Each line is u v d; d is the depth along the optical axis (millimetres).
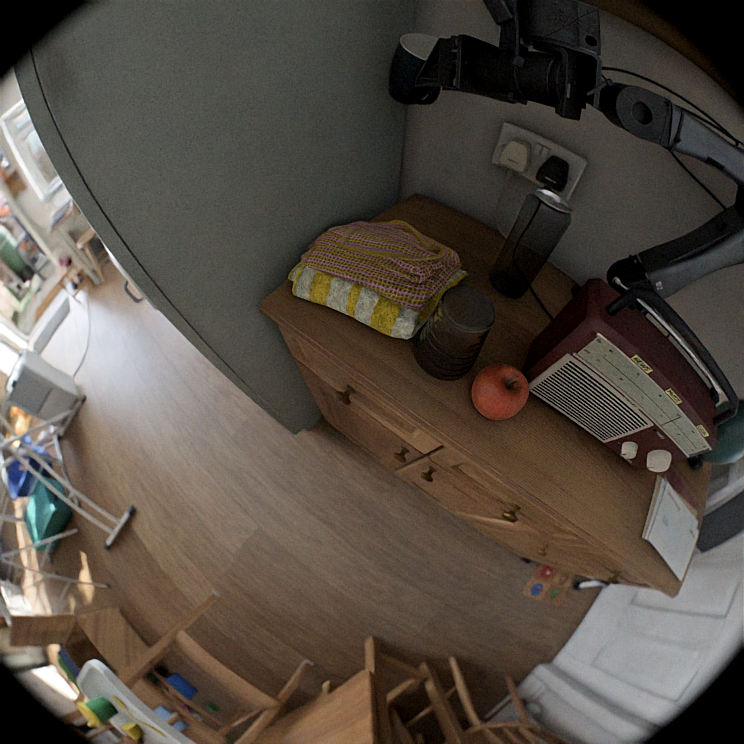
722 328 185
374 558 861
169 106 116
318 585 805
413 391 307
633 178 197
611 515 228
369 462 1028
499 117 275
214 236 274
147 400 1111
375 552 872
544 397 281
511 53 96
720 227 83
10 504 613
